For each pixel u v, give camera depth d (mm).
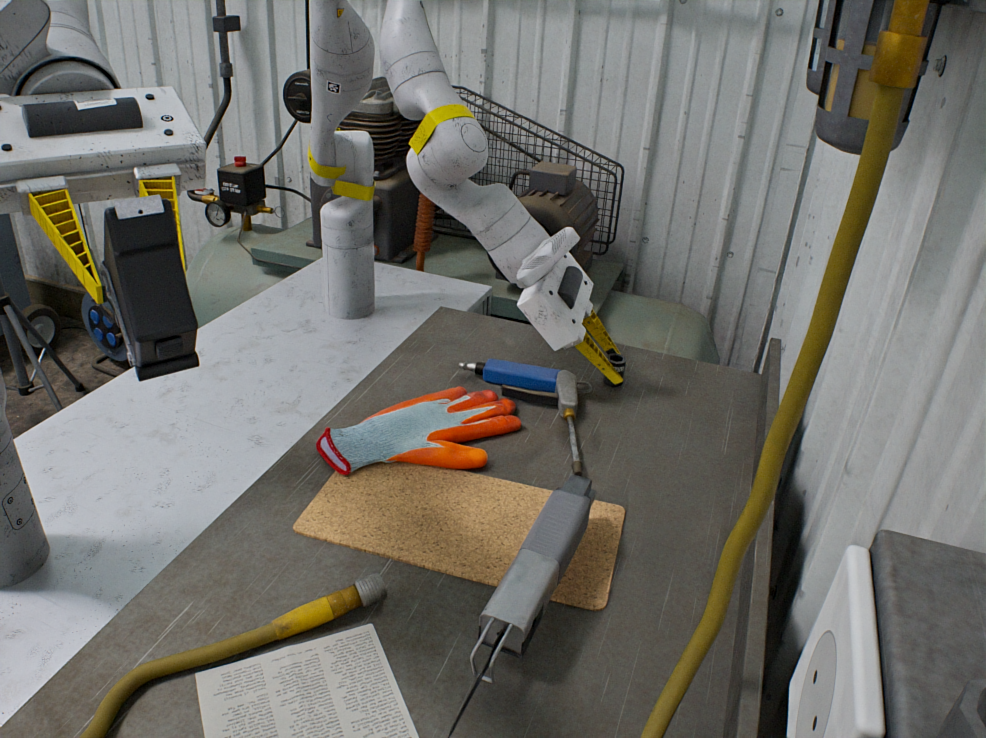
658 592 666
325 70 1013
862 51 399
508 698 561
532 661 593
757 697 502
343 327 1305
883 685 213
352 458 792
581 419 913
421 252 1641
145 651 576
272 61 2120
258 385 1121
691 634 624
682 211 1908
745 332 1970
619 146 1890
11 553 727
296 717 534
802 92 1658
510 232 874
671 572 689
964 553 253
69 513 845
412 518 734
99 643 579
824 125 433
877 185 371
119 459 942
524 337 1100
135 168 442
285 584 651
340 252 1270
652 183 1903
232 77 2200
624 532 736
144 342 348
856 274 700
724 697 569
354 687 562
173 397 1078
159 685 550
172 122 471
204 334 1256
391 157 1761
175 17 2180
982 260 386
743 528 461
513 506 758
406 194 1785
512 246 879
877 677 213
